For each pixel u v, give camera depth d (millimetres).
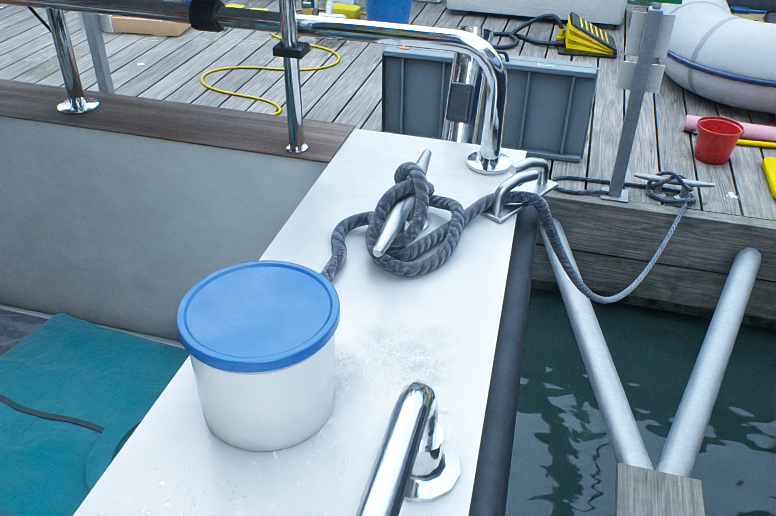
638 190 2449
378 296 673
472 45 801
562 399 2267
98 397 905
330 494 494
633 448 1667
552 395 2280
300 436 525
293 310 509
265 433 510
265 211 961
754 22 2822
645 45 2106
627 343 2485
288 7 801
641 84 2171
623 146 2294
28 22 3829
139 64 3347
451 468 506
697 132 2570
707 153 2586
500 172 868
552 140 2604
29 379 928
